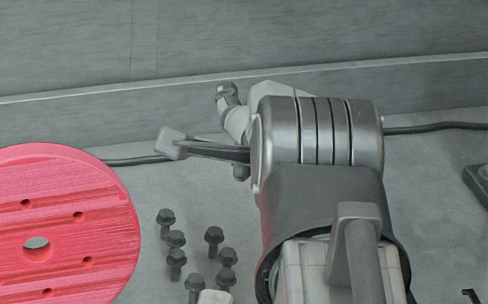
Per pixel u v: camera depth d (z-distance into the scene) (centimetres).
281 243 62.2
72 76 111.8
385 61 115.9
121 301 98.3
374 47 115.8
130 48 111.1
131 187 110.2
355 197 62.7
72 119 112.9
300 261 60.2
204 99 114.2
